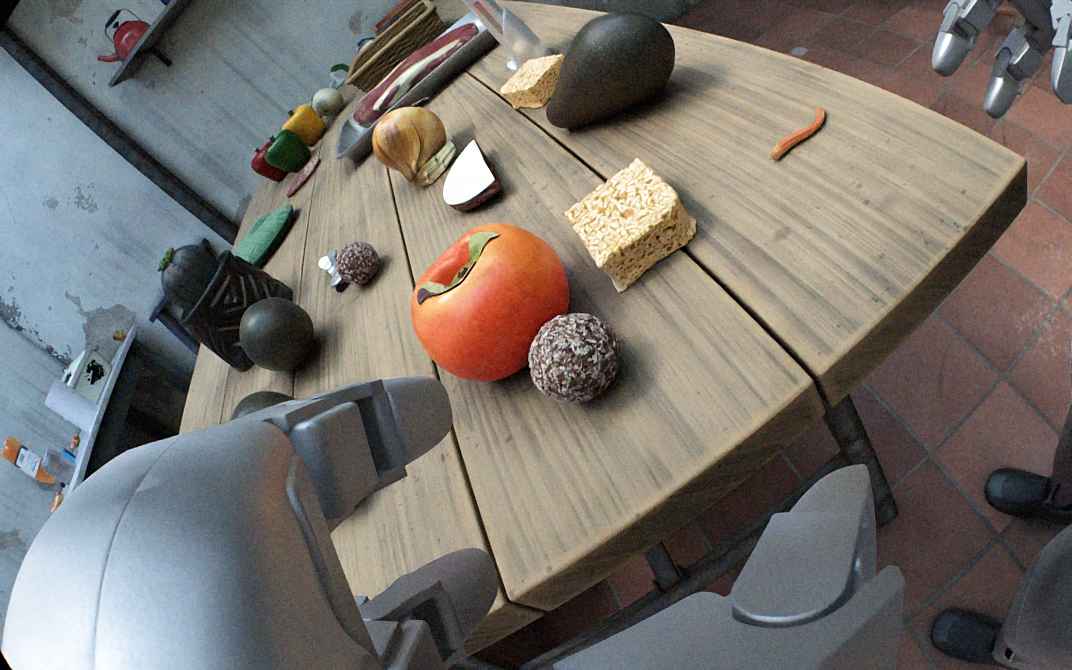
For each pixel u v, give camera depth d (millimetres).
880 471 658
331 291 506
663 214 248
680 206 254
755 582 58
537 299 247
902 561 680
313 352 456
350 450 108
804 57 1460
